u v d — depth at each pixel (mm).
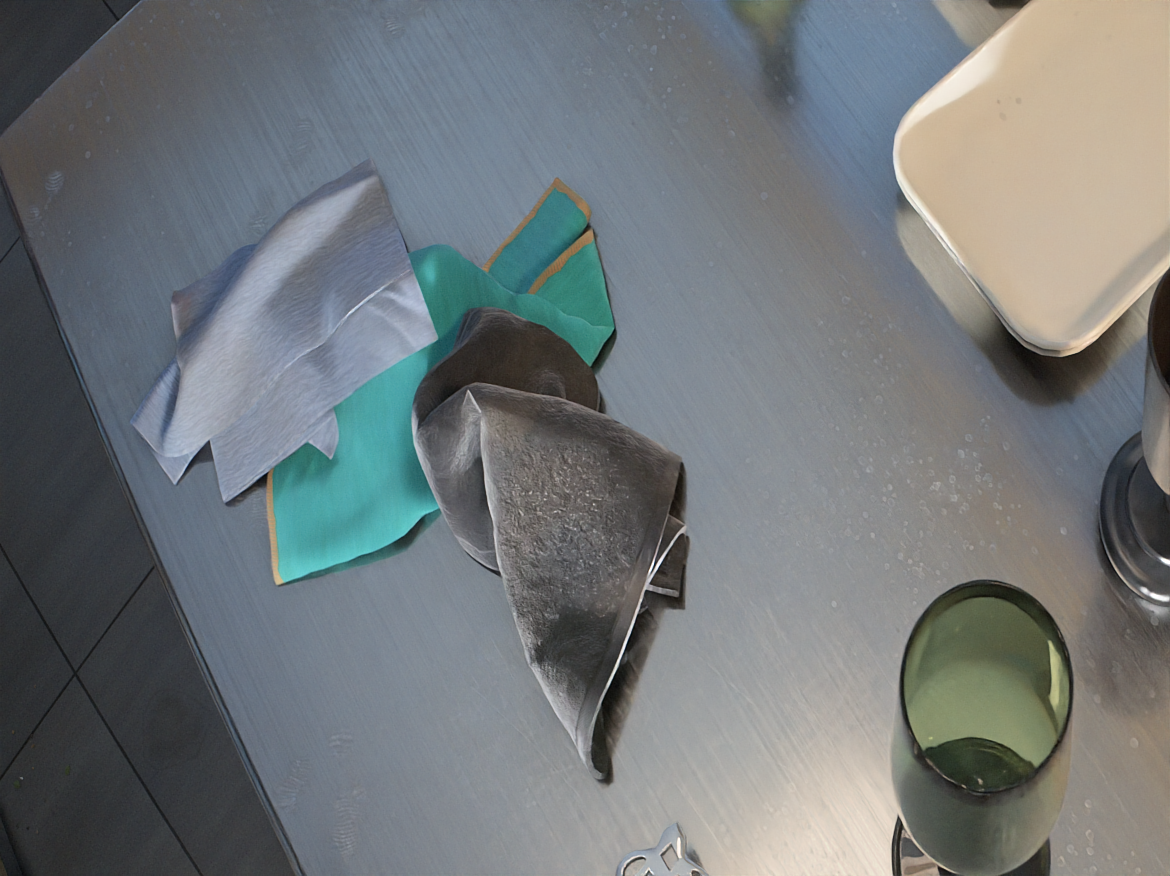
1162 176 768
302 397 731
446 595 723
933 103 760
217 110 790
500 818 698
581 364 738
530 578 701
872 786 703
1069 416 746
